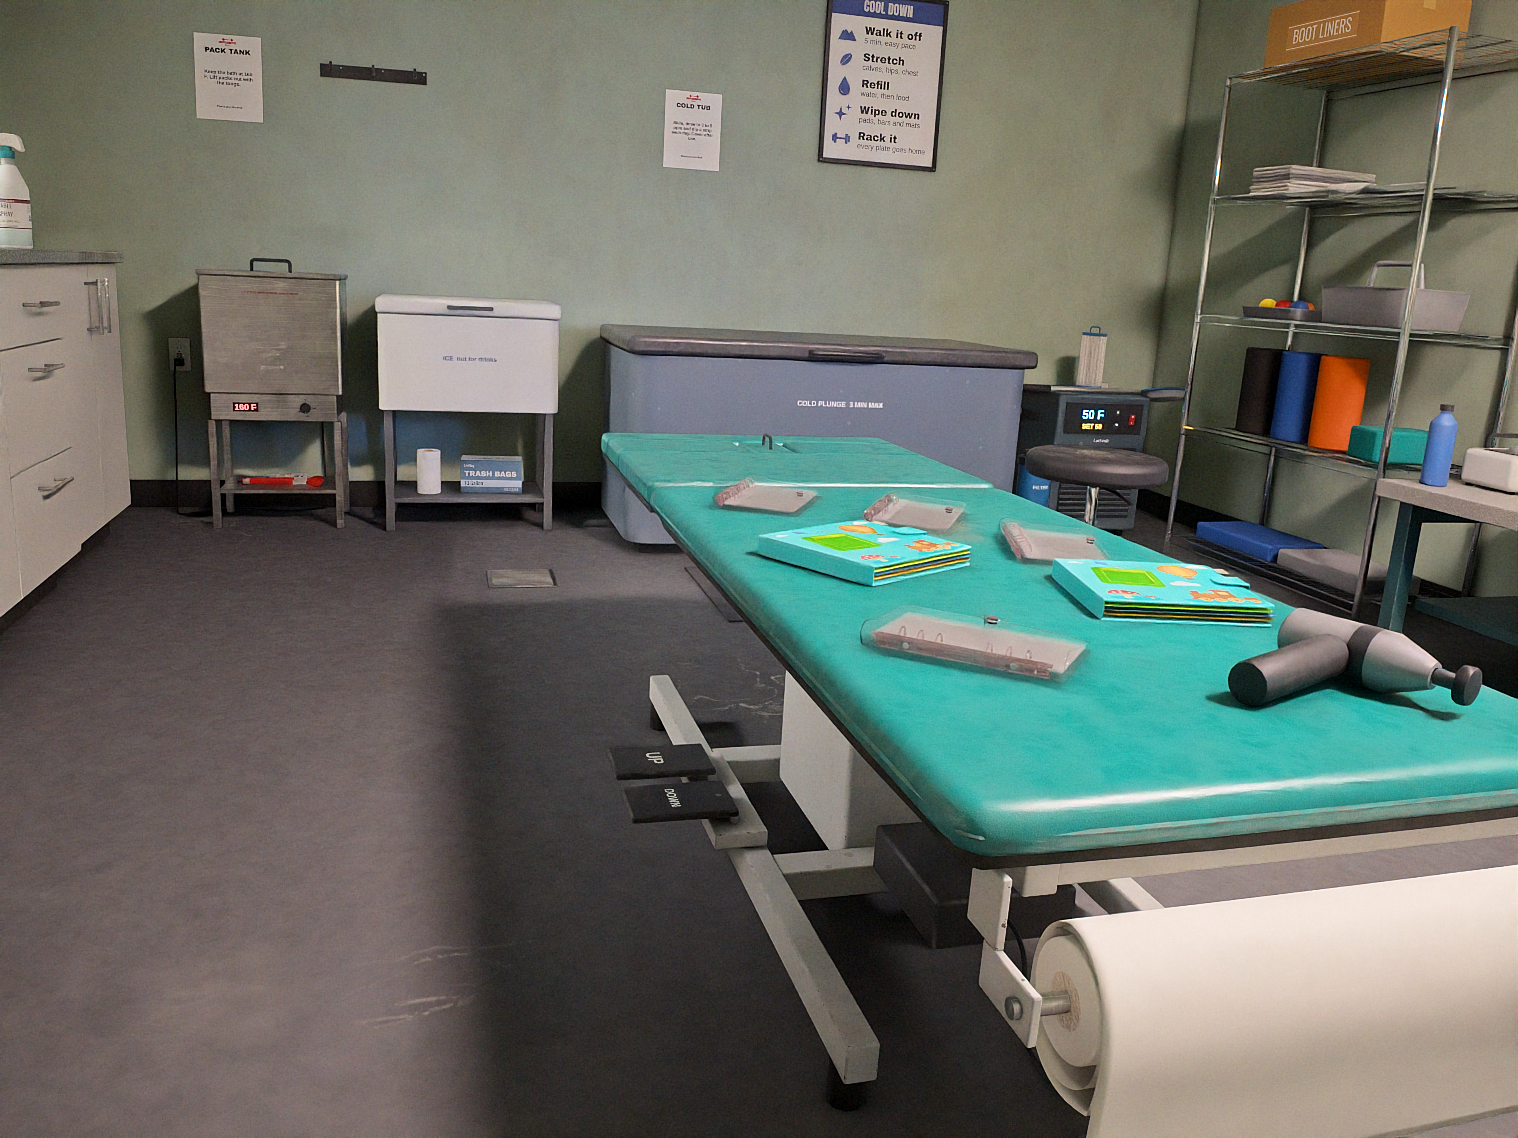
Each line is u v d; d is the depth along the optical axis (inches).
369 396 169.45
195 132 154.99
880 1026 57.98
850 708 41.22
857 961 63.54
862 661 44.48
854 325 186.51
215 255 159.38
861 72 176.55
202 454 165.22
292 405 152.81
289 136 158.22
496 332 155.07
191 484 165.66
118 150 153.03
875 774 67.54
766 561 59.38
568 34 164.56
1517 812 38.84
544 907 67.14
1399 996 33.83
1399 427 150.50
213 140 155.82
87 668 100.37
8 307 102.35
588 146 169.05
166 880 67.29
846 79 176.21
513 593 131.54
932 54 178.75
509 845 74.14
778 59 173.17
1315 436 149.26
